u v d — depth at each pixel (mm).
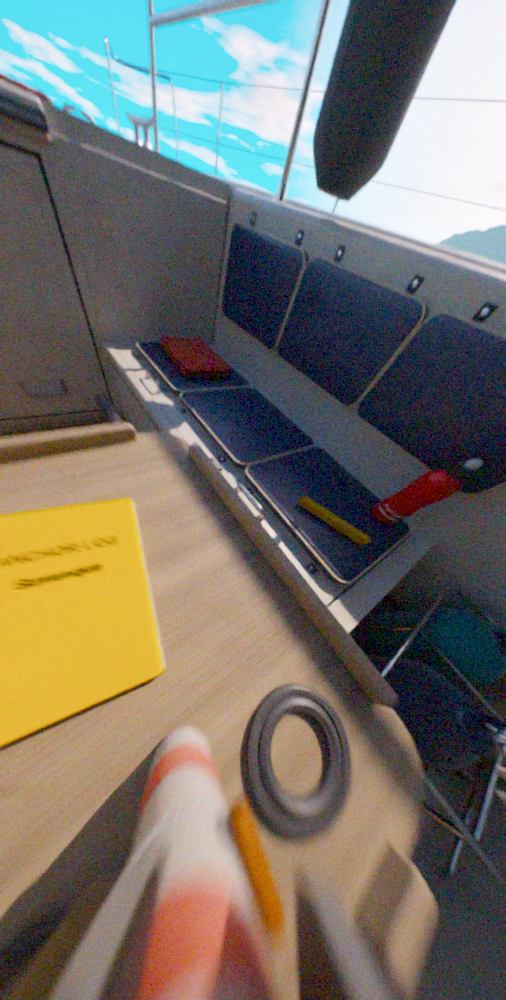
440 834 559
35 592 149
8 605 142
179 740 118
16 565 156
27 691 122
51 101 727
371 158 461
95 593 157
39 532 172
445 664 526
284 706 147
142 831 73
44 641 136
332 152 461
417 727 400
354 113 418
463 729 369
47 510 184
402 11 347
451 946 422
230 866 59
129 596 161
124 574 169
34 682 125
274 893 61
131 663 139
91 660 136
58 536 173
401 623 642
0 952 87
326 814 125
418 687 431
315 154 486
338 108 422
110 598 157
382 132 435
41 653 132
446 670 532
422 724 397
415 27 356
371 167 475
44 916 93
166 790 84
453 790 619
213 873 55
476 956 401
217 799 83
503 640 482
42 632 138
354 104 412
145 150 605
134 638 147
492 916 426
